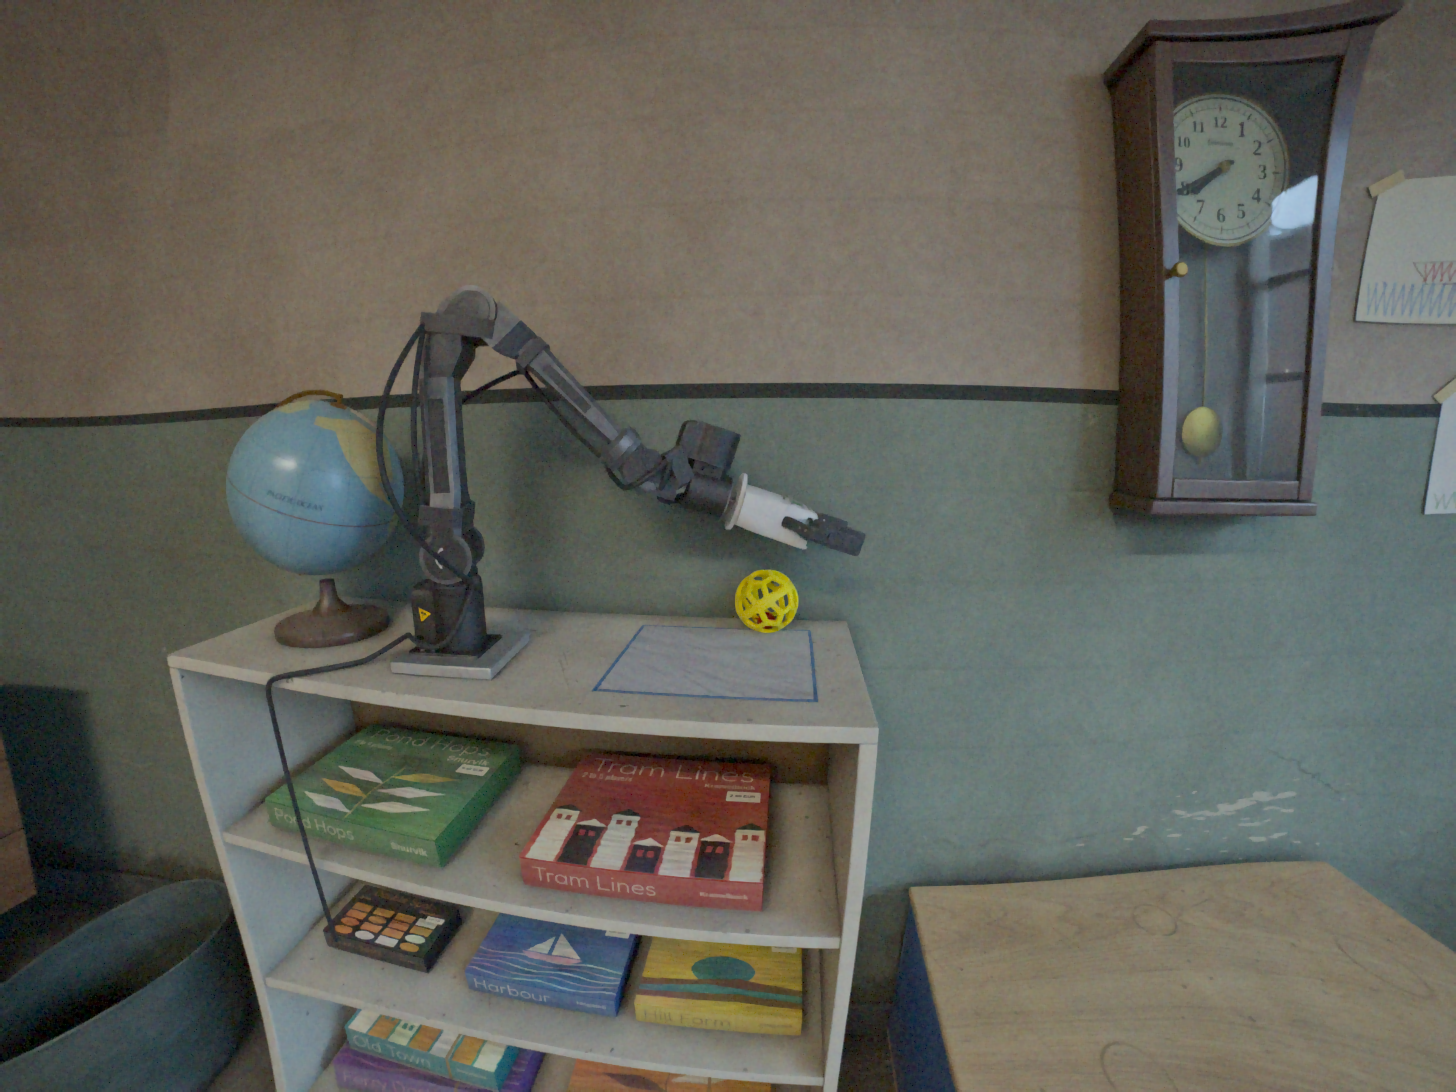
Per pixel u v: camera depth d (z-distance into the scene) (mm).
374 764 809
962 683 866
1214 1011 595
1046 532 822
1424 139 681
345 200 856
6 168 916
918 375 810
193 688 647
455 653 664
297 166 856
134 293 925
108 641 1056
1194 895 778
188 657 623
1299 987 622
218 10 830
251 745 737
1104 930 740
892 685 877
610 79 790
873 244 791
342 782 750
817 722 550
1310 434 652
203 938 934
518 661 695
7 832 961
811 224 795
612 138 804
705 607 889
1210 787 848
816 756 893
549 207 827
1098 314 770
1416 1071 559
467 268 853
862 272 798
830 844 748
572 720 566
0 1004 760
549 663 693
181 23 840
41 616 1070
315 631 708
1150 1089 521
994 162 755
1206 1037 568
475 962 743
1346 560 772
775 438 843
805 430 837
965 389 806
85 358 959
